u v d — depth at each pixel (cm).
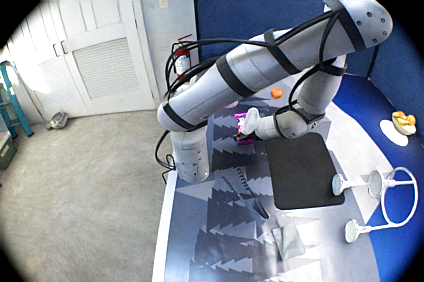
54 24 120.7
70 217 130.3
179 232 55.4
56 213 131.7
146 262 110.4
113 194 145.8
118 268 106.1
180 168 63.1
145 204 140.0
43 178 156.5
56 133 202.5
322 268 44.1
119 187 150.2
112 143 184.1
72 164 167.9
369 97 102.1
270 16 99.7
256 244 51.8
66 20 121.3
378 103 97.9
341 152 72.6
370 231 48.8
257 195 62.7
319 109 38.0
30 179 155.5
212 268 47.7
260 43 25.8
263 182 65.8
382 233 47.2
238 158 73.2
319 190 61.6
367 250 44.6
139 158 169.9
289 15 97.3
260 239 52.8
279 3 91.7
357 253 44.8
